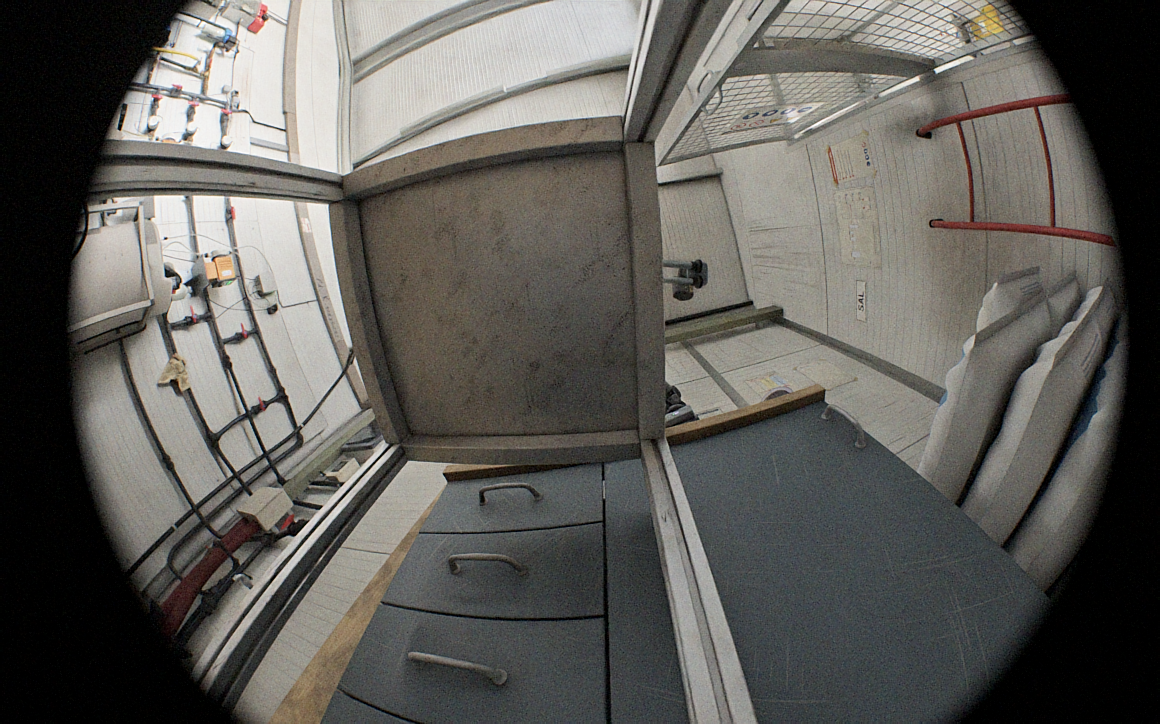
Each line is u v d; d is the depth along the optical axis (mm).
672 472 357
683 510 294
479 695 194
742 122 1007
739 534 359
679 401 822
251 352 1349
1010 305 309
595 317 419
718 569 317
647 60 155
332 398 2115
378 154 2606
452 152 318
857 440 421
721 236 2651
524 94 2503
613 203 375
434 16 2195
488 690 201
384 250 387
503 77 2473
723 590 286
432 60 2434
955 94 400
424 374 444
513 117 2542
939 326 798
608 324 422
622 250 393
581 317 419
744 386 1484
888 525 263
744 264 2621
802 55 479
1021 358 194
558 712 176
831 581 238
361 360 398
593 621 287
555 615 302
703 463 527
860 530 280
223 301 1148
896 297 1020
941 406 328
